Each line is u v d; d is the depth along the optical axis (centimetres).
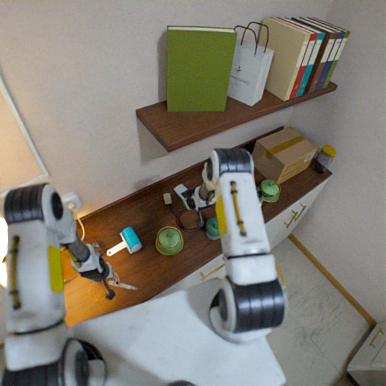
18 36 48.8
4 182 71.4
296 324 168.3
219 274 139.7
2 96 55.2
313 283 190.0
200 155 130.7
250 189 47.0
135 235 103.9
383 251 138.6
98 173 96.2
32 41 51.3
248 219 43.8
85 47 60.5
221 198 46.4
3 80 52.9
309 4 97.0
